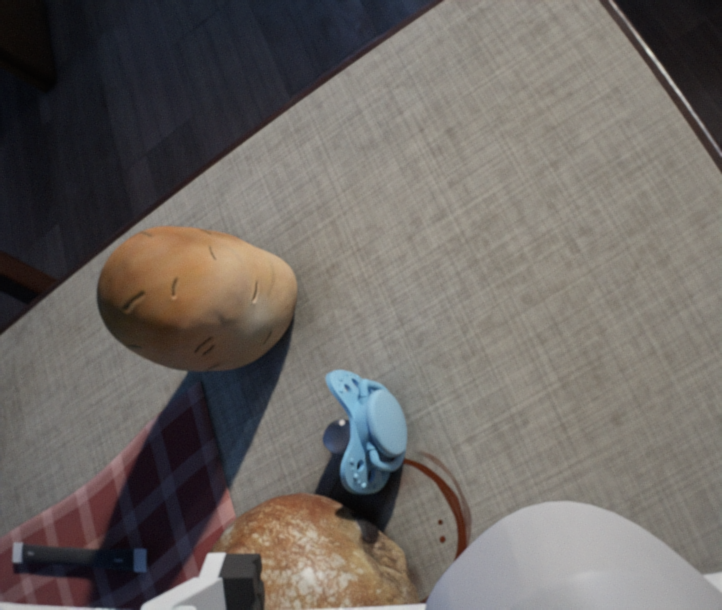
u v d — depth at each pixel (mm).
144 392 445
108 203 1603
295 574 310
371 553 339
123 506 433
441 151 390
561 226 352
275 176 435
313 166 425
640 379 320
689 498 299
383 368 378
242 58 1518
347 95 425
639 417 317
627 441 317
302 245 416
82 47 1789
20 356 505
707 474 298
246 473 400
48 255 1660
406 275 383
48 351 492
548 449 332
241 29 1540
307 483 383
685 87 1090
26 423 488
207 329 345
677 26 1114
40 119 1798
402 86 410
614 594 61
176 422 428
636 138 344
